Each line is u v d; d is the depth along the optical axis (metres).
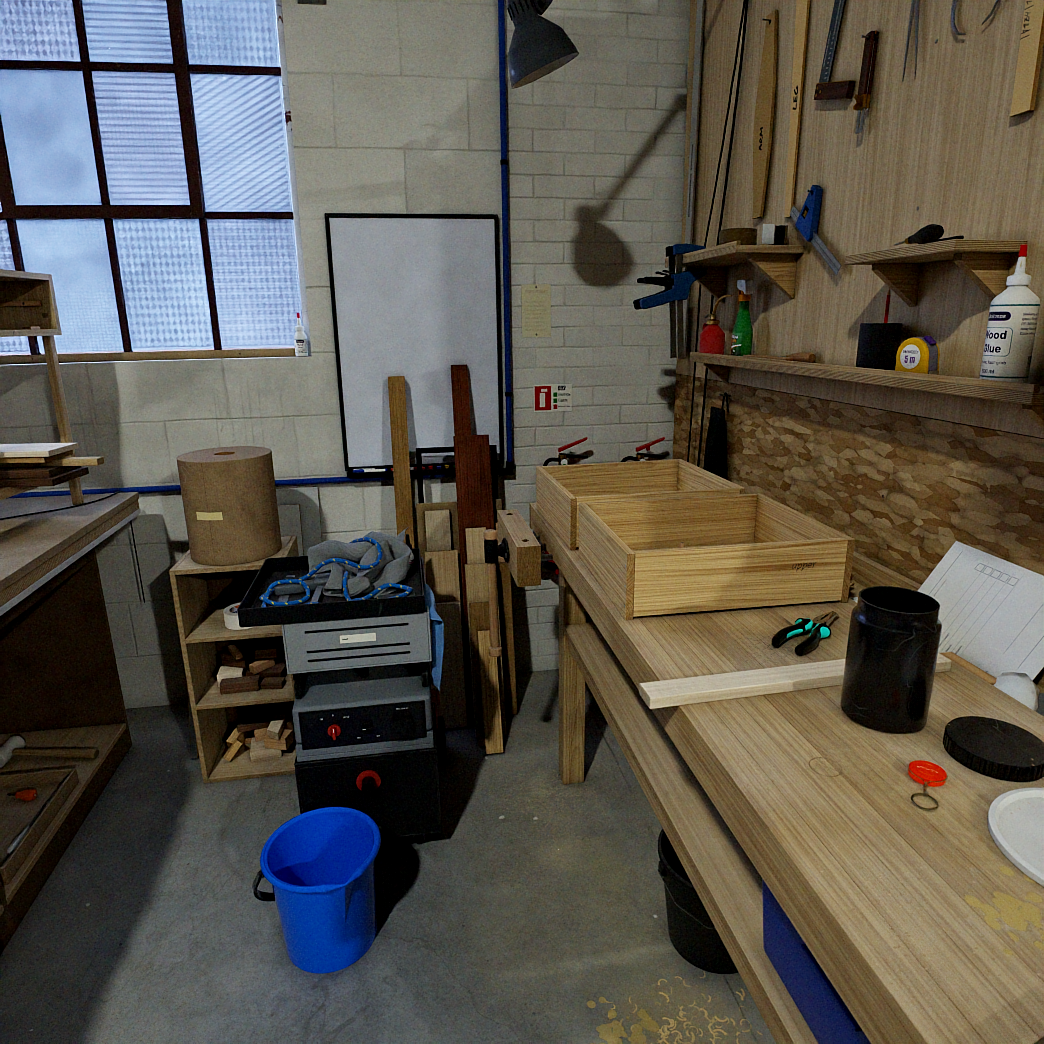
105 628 2.337
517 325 2.589
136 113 2.293
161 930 1.703
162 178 2.355
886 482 1.536
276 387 2.502
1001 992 0.559
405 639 1.810
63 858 1.939
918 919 0.632
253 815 2.112
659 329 2.683
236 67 2.290
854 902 0.653
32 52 2.198
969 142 1.252
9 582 1.573
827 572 1.328
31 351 2.406
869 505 1.598
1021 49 1.117
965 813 0.768
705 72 2.278
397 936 1.683
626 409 2.744
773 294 1.953
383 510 2.685
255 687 2.273
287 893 1.521
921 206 1.380
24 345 2.415
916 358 1.324
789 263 1.824
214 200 2.399
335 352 2.491
